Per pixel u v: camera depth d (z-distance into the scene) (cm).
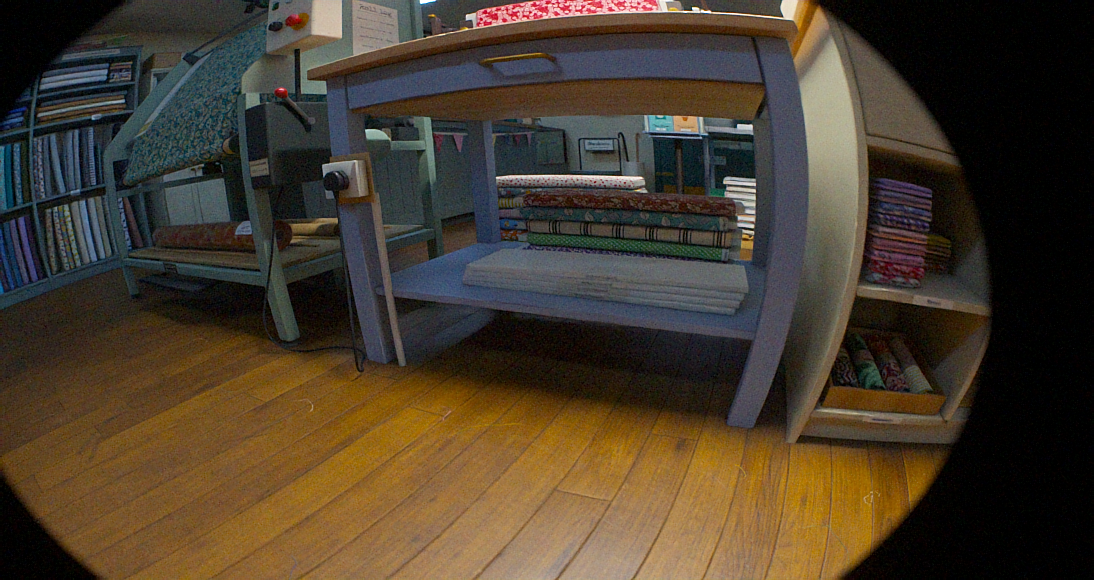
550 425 74.0
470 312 132.0
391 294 92.6
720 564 36.8
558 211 100.7
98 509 45.0
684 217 87.2
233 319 136.5
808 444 56.5
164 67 237.3
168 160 118.8
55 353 109.1
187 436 70.7
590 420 74.4
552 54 55.4
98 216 239.0
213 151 103.4
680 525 45.9
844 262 47.7
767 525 41.4
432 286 92.6
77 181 214.9
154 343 117.6
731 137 320.2
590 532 47.6
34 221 194.2
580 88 60.4
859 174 39.1
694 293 70.5
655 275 75.2
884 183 39.0
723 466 56.5
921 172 56.7
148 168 128.3
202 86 126.9
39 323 143.1
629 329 112.5
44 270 214.7
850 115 36.5
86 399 81.1
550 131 442.0
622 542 44.8
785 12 48.2
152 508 48.8
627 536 45.7
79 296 186.8
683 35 44.7
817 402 56.2
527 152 366.7
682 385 82.6
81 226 227.6
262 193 96.3
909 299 40.9
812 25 36.4
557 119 438.1
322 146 96.9
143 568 34.9
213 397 86.2
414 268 108.4
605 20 45.7
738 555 37.5
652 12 41.9
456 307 136.9
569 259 89.0
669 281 72.4
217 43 285.8
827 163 55.0
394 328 95.8
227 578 37.3
